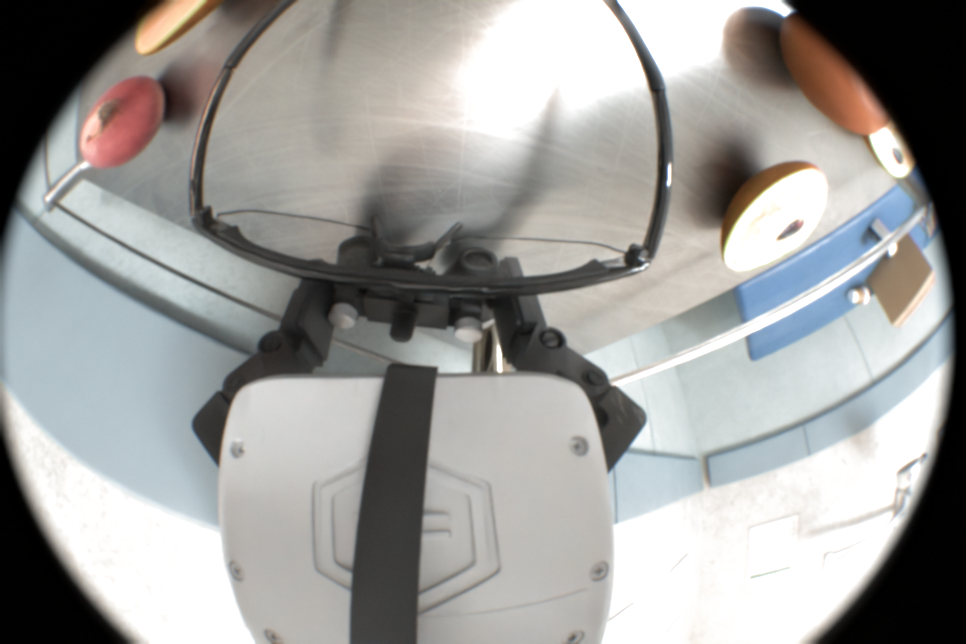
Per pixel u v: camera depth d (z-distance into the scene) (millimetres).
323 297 112
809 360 641
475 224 134
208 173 93
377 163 105
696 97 60
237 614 79
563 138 92
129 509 70
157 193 92
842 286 375
